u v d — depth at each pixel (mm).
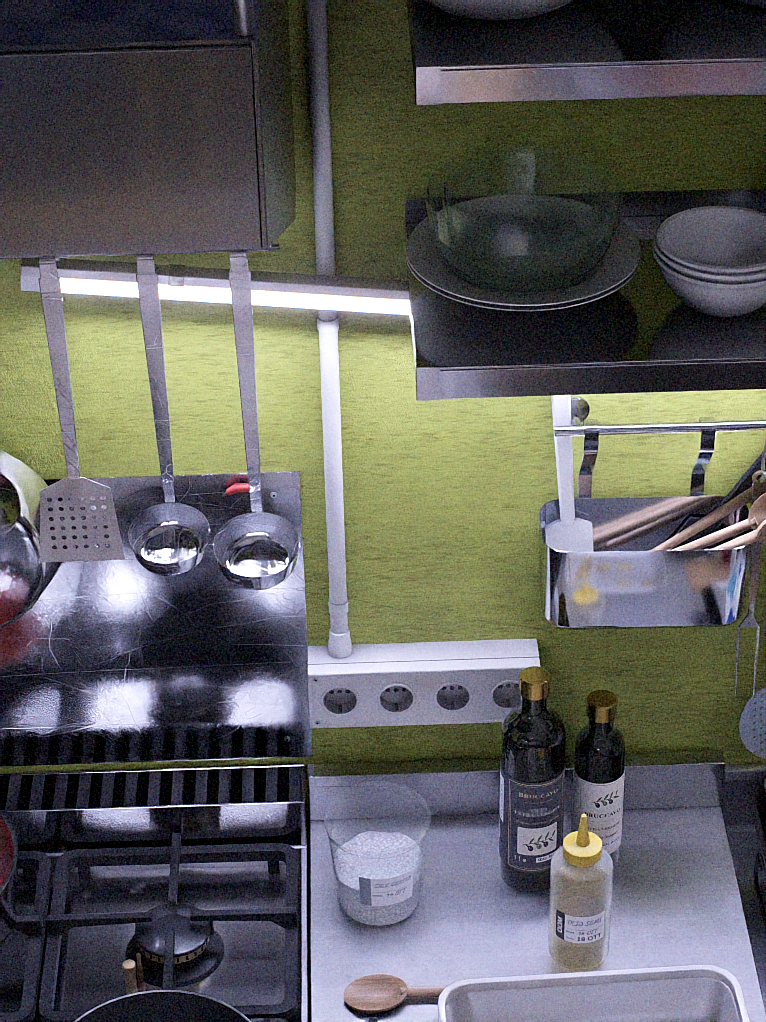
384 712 2787
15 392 2591
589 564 2607
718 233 2345
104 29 1433
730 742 2899
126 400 2600
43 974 2681
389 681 2761
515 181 2464
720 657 2824
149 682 2818
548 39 2111
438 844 2866
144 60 1418
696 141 2444
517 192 2471
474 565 2738
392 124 2424
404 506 2690
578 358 2247
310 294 2468
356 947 2725
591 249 2362
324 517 2695
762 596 2775
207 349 2567
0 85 1425
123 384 2589
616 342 2270
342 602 2735
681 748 2902
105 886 2854
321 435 2633
